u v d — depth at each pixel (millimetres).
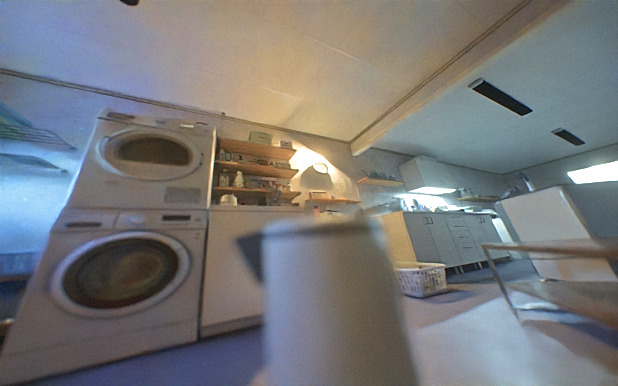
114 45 1396
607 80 2075
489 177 4750
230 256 1073
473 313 1009
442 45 1567
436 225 2145
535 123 2814
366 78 1832
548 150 3814
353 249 361
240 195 1858
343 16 1318
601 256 516
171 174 1140
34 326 729
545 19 1212
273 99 2008
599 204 1172
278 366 332
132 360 784
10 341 694
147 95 1847
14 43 1339
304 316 326
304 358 307
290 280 357
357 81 1858
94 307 790
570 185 1225
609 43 1653
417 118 2498
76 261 820
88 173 984
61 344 738
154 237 960
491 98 2155
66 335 751
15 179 1307
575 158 4102
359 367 290
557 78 1998
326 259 349
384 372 294
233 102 2010
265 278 444
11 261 972
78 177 961
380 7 1283
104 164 1027
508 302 1060
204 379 634
